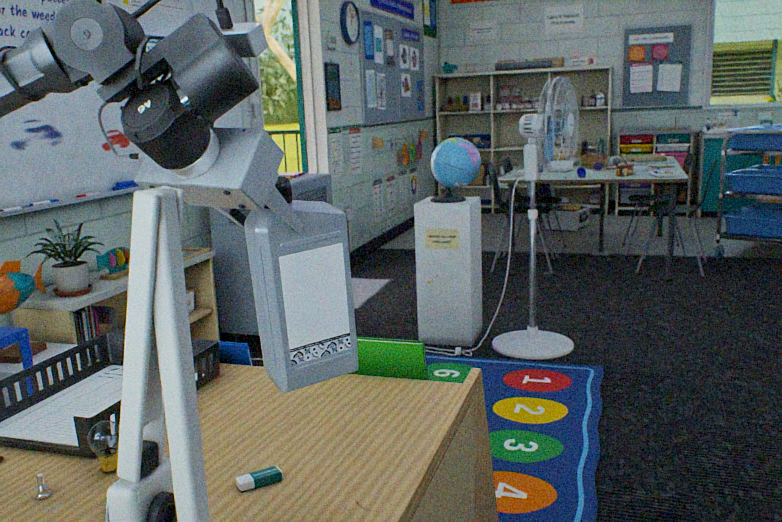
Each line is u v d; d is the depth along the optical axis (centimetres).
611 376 316.6
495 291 465.5
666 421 271.0
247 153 64.1
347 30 531.2
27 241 258.3
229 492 91.8
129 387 62.1
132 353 61.2
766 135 499.6
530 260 349.9
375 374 131.9
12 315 230.6
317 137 511.2
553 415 278.3
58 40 56.7
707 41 714.2
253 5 405.1
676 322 387.3
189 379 62.6
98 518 87.2
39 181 261.0
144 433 67.2
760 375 310.8
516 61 748.5
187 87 58.7
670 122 741.8
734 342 352.8
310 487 92.2
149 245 58.2
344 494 90.2
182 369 61.5
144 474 65.1
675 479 230.1
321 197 377.2
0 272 224.8
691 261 525.4
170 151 61.3
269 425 110.8
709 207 697.4
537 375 319.2
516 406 288.4
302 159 516.5
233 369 135.6
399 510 86.1
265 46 66.8
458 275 356.1
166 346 60.9
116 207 302.8
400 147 677.3
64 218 274.9
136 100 61.2
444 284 359.4
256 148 64.2
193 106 59.7
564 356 343.4
